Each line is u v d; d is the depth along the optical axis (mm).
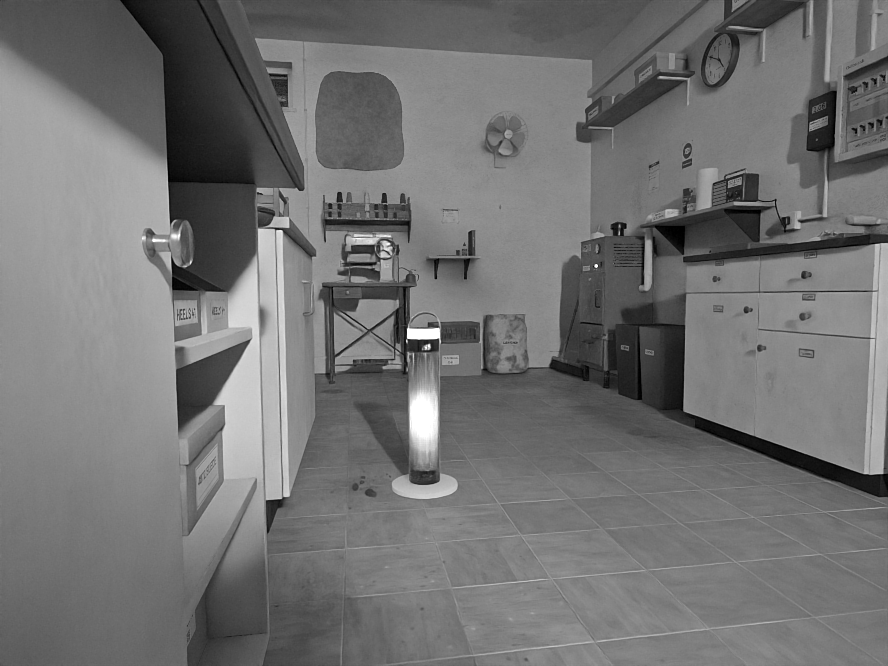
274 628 1113
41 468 229
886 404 1780
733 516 1660
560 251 5003
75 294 260
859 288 1791
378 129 4668
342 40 4518
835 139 2348
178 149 655
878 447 1787
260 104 493
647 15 4003
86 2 275
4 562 204
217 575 885
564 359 4709
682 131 3605
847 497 1809
